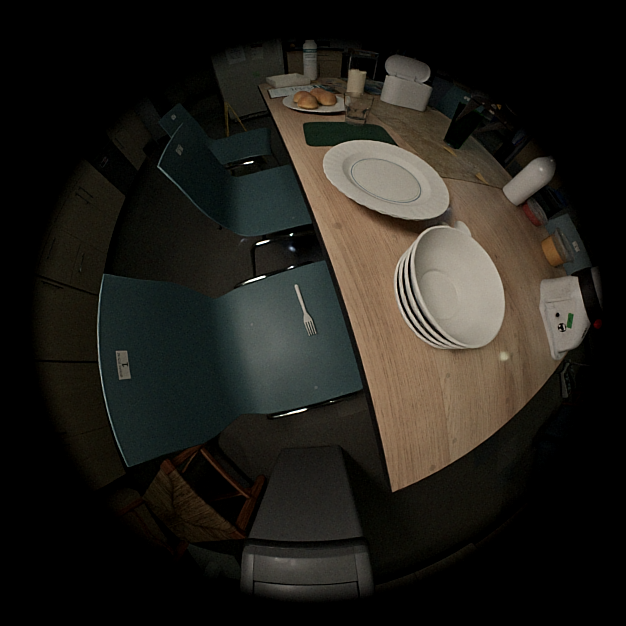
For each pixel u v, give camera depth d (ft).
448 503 2.338
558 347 0.639
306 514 1.213
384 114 1.162
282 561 0.641
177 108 1.293
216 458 2.697
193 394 1.052
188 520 1.204
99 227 2.834
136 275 3.454
